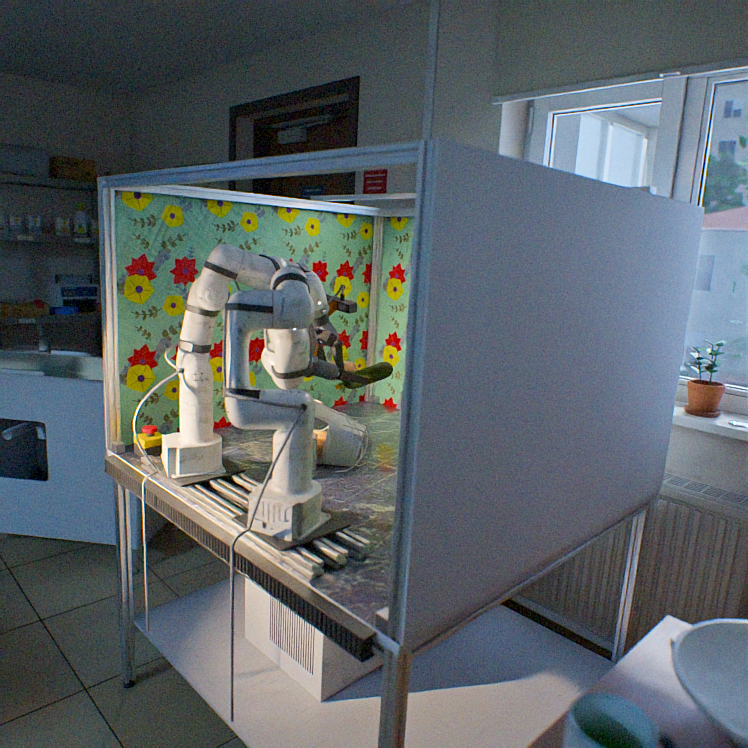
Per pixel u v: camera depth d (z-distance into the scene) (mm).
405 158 847
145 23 2853
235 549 1232
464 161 849
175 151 3999
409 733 1488
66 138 4184
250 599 1771
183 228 1801
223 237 1898
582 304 1166
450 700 1607
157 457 1712
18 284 4145
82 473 2501
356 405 2392
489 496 1053
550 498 1218
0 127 3906
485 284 935
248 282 1494
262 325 1209
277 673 1673
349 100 2742
